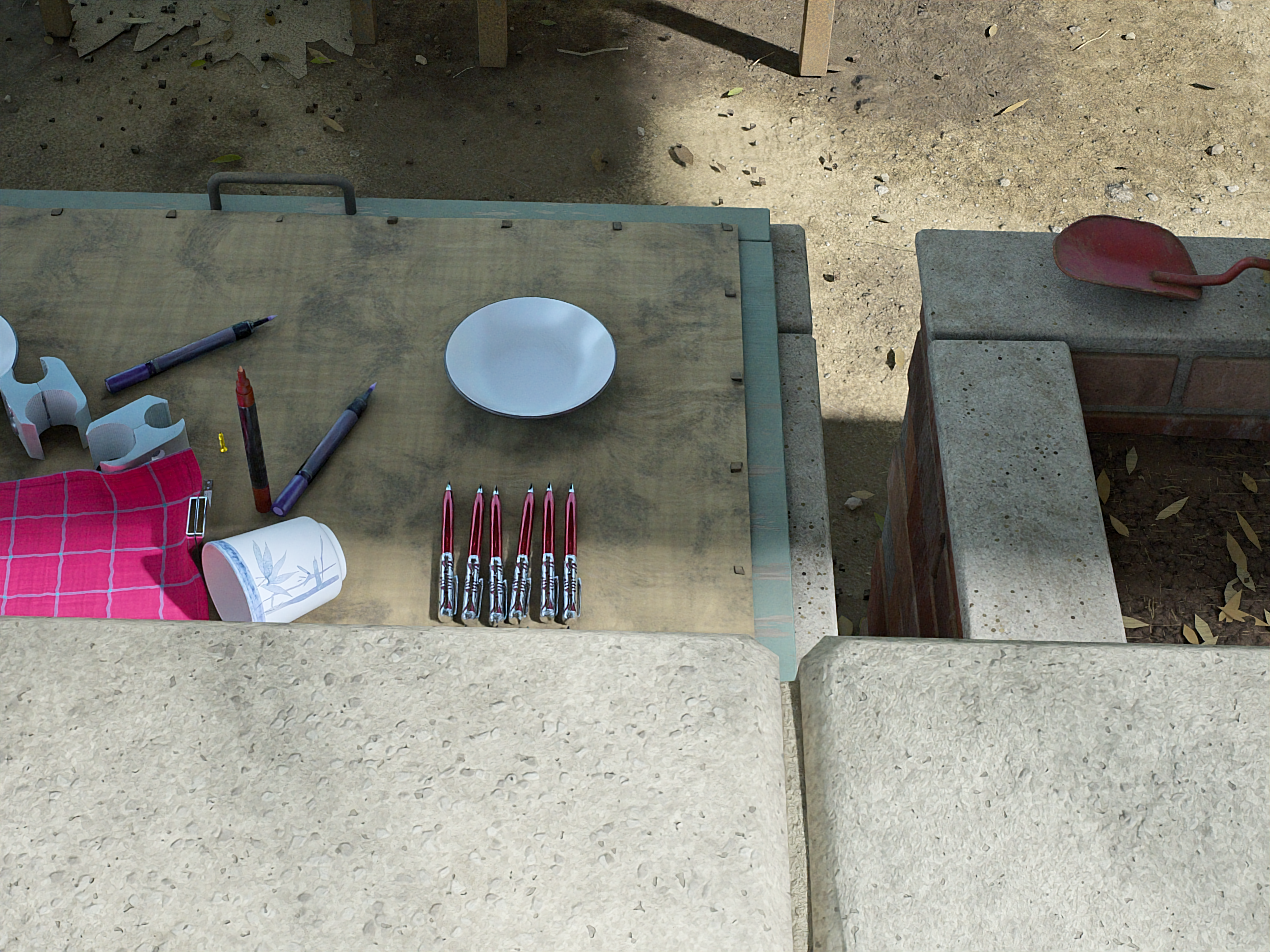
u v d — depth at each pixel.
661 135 2.893
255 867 0.697
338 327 1.670
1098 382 1.773
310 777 0.723
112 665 0.754
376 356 1.650
